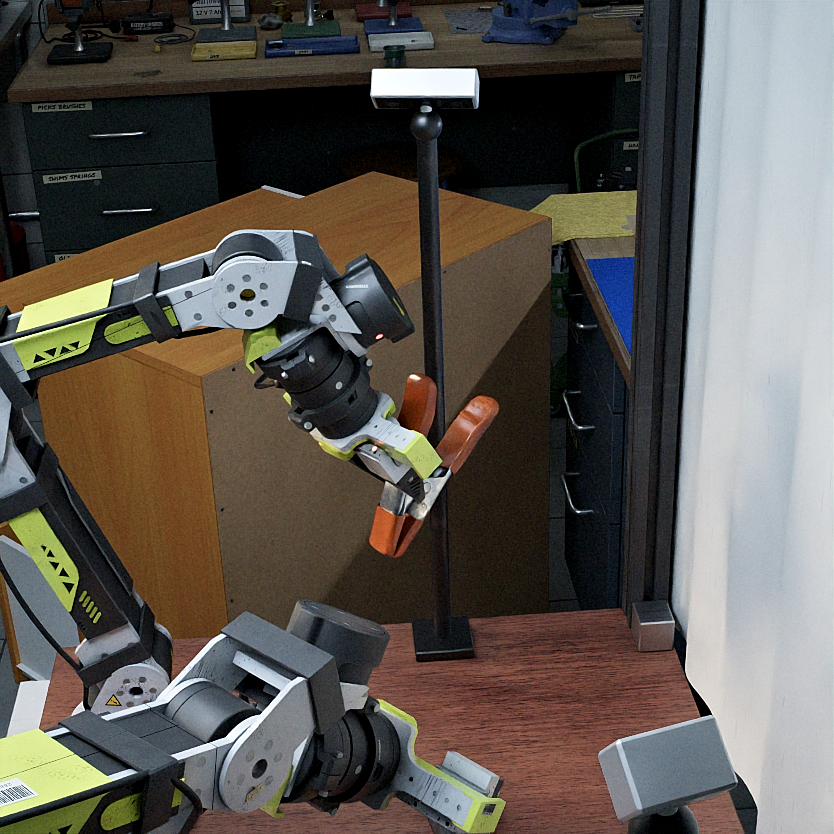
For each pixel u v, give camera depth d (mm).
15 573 2445
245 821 1324
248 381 1885
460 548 2350
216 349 1894
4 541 2432
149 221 3486
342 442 1202
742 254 1221
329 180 4095
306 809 1335
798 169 1075
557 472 3320
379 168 3674
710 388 1325
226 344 1906
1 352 1125
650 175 1328
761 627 1258
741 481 1243
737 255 1232
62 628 2403
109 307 1105
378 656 912
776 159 1103
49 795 742
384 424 1189
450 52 3453
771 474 1195
